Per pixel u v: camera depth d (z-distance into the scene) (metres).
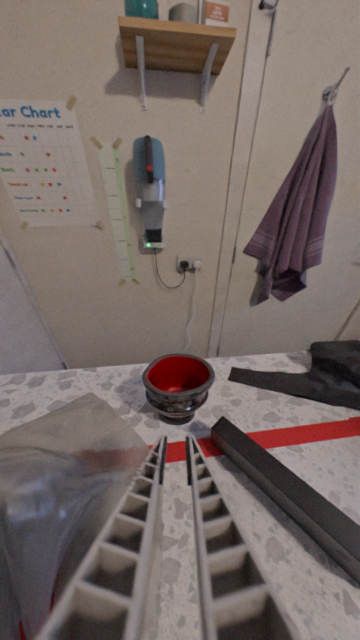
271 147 0.740
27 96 0.604
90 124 0.653
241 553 0.057
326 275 1.094
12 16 0.521
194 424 0.280
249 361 0.414
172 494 0.206
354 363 0.331
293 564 0.164
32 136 0.655
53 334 1.125
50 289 0.974
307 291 1.145
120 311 1.090
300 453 0.245
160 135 0.687
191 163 0.741
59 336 1.147
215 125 0.686
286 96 0.665
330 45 0.609
